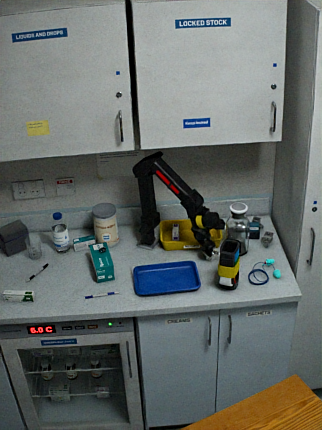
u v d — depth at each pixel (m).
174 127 2.195
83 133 2.182
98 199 2.660
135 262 2.479
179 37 2.002
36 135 2.170
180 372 2.484
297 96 2.149
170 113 2.163
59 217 2.464
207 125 2.199
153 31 1.984
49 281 2.395
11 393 2.499
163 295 2.294
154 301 2.267
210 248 2.347
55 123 2.150
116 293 2.313
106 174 2.590
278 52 2.053
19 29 1.940
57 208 2.671
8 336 2.305
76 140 2.195
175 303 2.252
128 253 2.534
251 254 2.487
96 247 2.453
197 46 2.025
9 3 2.067
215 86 2.114
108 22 1.954
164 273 2.405
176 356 2.425
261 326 2.366
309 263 2.312
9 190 2.600
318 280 2.415
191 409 2.636
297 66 2.102
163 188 2.653
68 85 2.072
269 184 2.680
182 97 2.130
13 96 2.077
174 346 2.391
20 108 2.105
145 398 2.567
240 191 2.690
